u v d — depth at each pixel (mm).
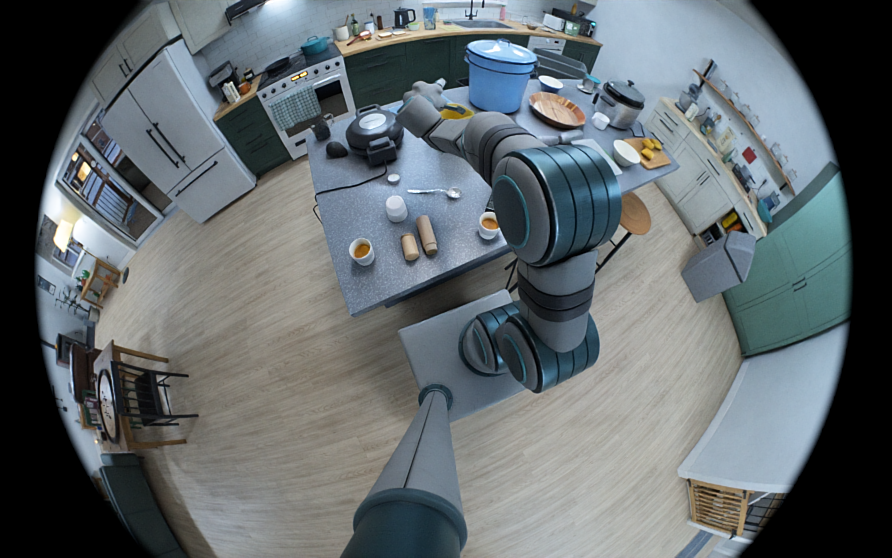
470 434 1315
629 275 1702
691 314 1565
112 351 627
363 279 697
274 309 1576
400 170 848
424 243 702
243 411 1274
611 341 1514
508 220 208
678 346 1466
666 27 1008
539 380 258
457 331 661
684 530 657
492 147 238
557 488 1140
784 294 735
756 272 1089
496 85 840
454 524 71
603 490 1089
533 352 258
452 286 1661
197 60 818
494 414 1361
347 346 1504
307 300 1609
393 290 687
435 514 70
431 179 832
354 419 1333
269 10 951
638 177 892
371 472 1201
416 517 64
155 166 994
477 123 263
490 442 1294
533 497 1126
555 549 910
